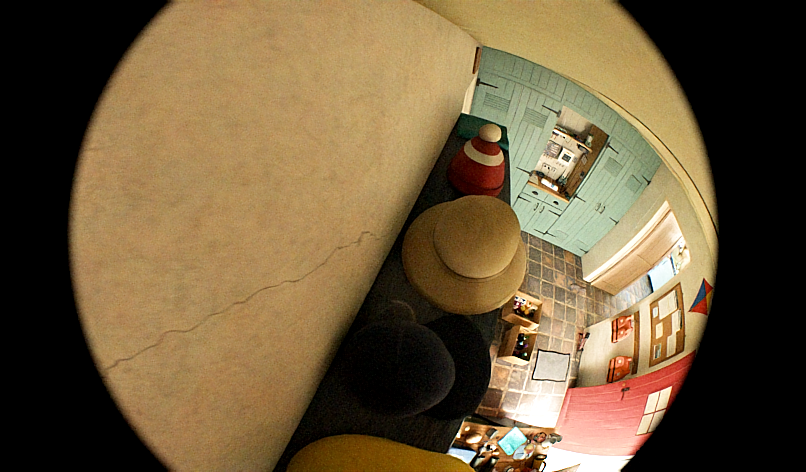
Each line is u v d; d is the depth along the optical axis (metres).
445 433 0.233
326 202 0.160
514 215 0.365
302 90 0.088
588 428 0.617
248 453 0.094
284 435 0.186
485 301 0.366
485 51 1.264
